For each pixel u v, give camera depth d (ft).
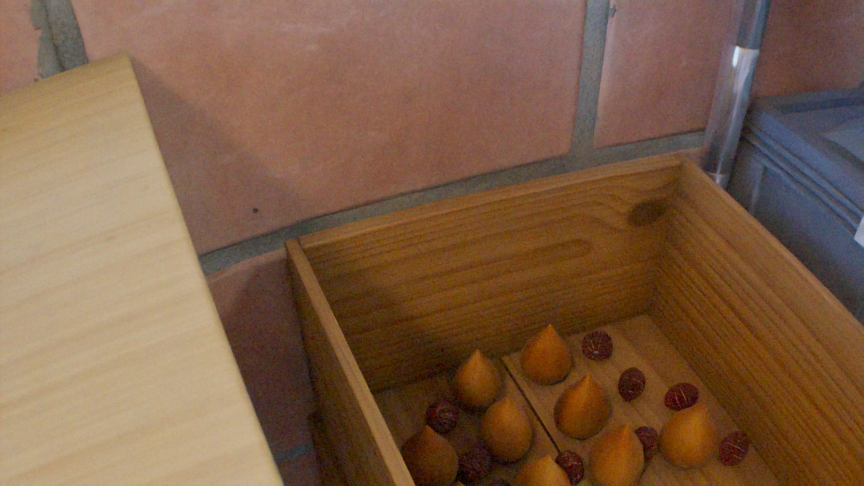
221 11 1.036
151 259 0.679
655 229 1.691
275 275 1.502
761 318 1.494
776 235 1.699
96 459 0.541
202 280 0.658
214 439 0.549
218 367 0.591
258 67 1.142
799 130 1.482
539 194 1.488
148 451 0.544
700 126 1.636
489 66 1.314
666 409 1.746
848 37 1.554
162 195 0.744
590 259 1.694
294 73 1.178
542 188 1.480
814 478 1.489
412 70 1.262
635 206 1.609
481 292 1.651
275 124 1.241
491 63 1.310
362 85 1.248
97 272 0.673
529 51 1.317
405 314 1.618
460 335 1.735
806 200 1.555
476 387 1.668
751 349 1.563
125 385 0.584
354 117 1.295
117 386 0.584
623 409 1.748
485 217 1.486
